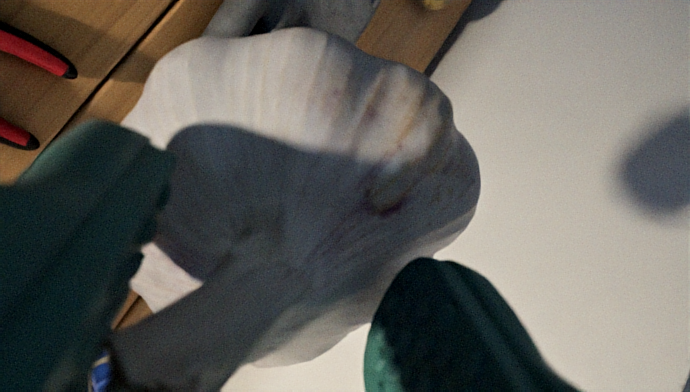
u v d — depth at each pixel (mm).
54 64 235
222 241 69
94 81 263
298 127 65
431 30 462
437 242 80
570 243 347
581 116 396
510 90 439
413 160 70
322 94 66
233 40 76
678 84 375
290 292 64
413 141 70
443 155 75
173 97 68
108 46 264
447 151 76
